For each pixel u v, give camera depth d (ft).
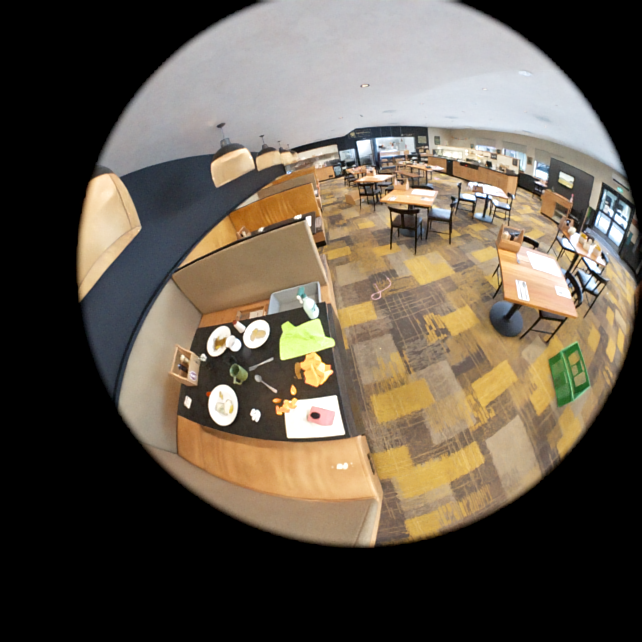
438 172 26.203
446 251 8.388
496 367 3.539
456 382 3.663
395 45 1.603
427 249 8.768
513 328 4.221
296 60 1.874
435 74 3.015
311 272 5.256
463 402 3.117
